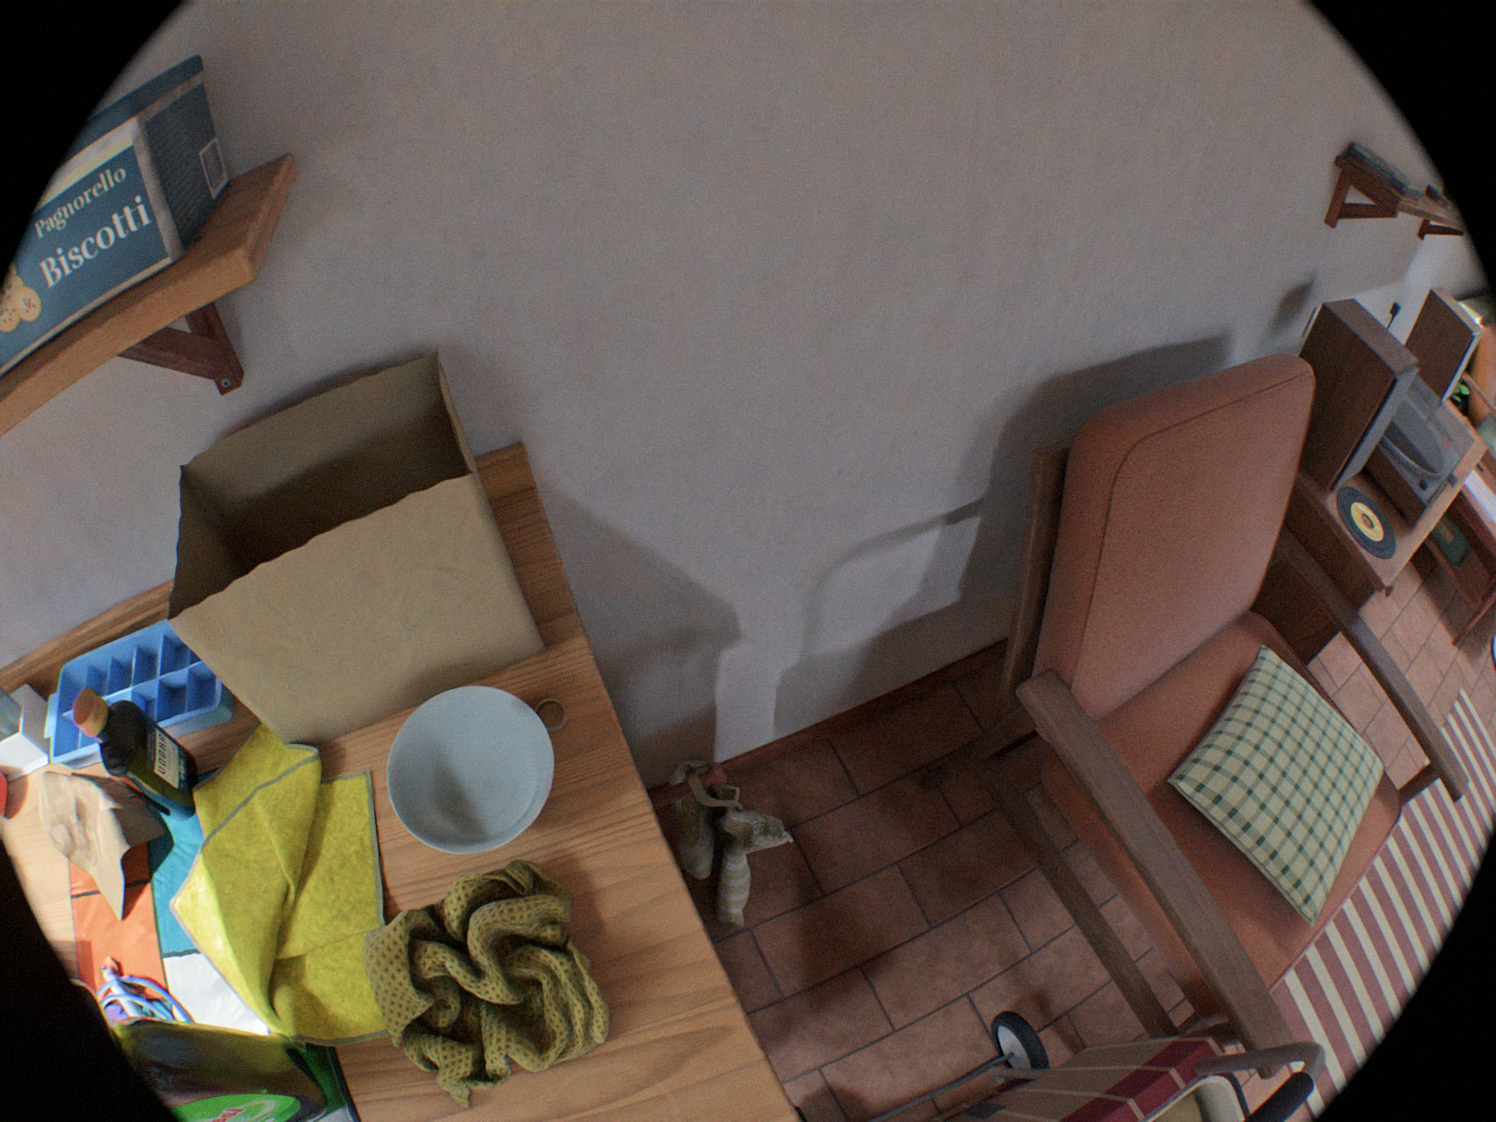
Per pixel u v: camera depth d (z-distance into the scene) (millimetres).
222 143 294
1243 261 830
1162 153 615
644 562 796
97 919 337
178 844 398
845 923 1190
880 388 742
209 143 255
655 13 367
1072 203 635
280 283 392
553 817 447
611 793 459
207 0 211
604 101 407
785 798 1345
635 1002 373
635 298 544
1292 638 1123
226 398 429
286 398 459
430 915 380
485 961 343
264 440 423
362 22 286
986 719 1442
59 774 380
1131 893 835
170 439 421
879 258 609
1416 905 1004
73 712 313
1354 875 730
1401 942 955
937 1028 1055
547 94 386
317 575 365
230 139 296
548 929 380
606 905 412
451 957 344
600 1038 346
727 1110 330
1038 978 1098
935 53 457
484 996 337
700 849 641
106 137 164
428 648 456
